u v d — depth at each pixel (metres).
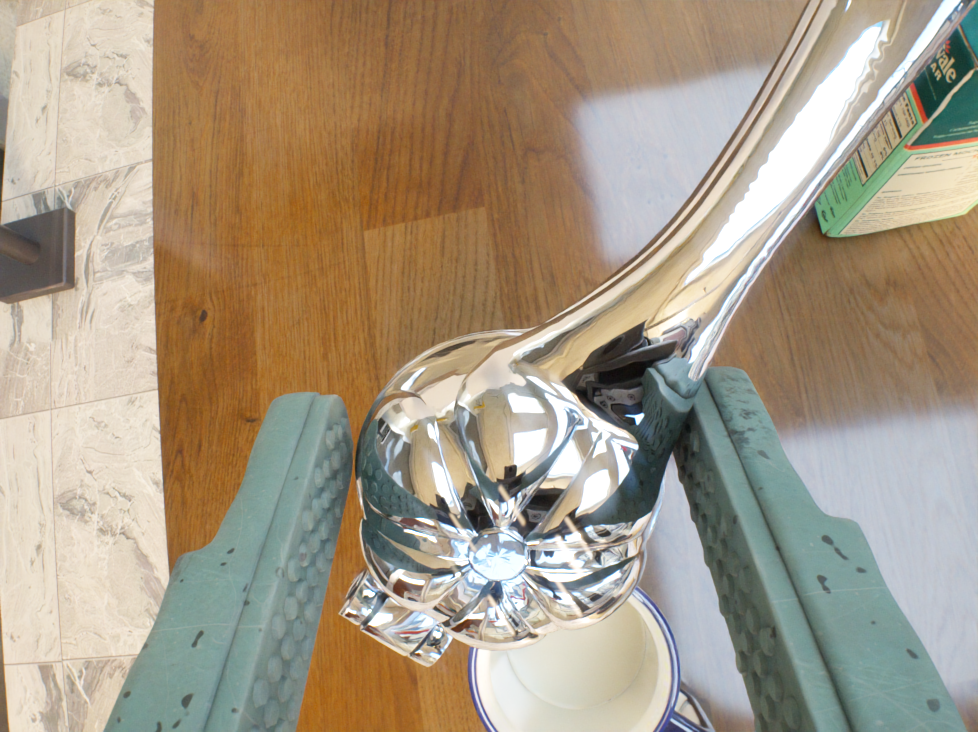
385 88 0.457
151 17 0.506
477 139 0.439
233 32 0.487
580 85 0.436
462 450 0.094
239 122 0.470
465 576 0.098
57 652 0.420
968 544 0.350
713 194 0.088
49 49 0.517
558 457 0.093
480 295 0.419
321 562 0.095
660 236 0.099
